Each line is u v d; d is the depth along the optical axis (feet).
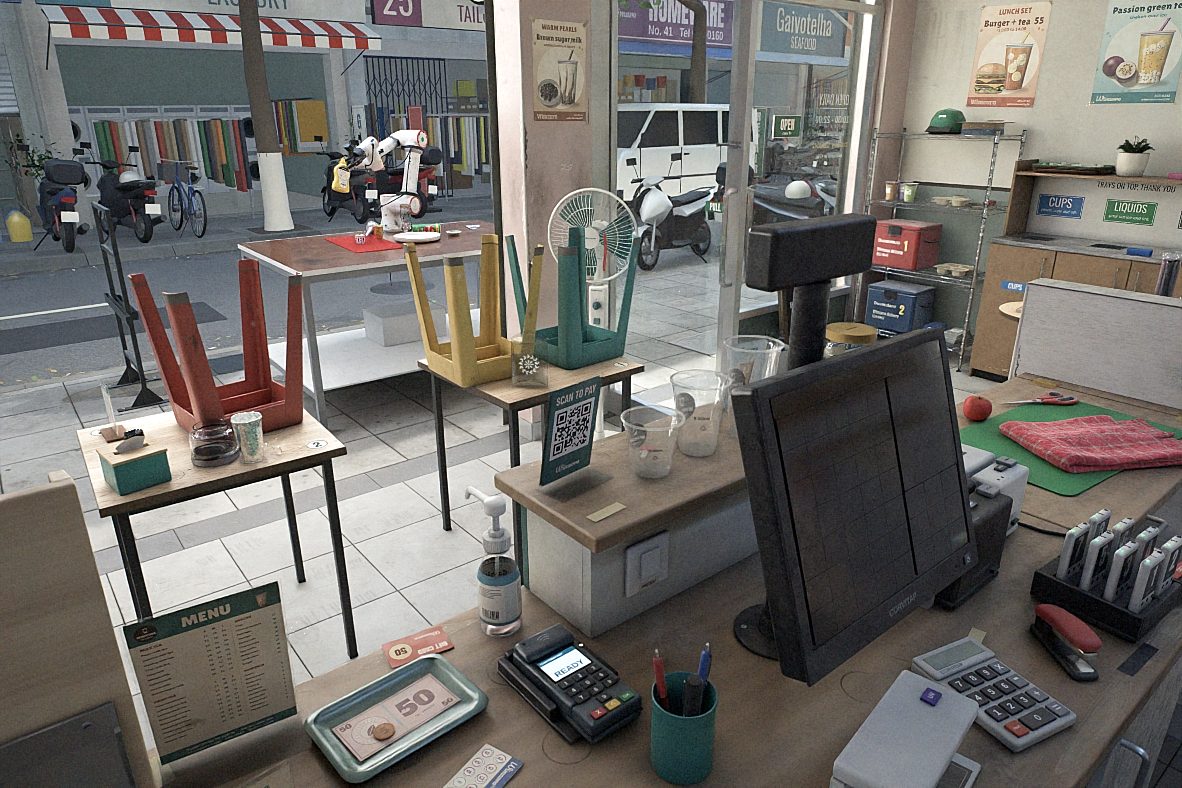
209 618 2.598
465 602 8.663
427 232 15.552
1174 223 13.793
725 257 10.779
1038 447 5.239
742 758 2.827
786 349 15.898
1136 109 13.896
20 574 1.545
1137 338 6.284
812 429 2.660
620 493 3.555
